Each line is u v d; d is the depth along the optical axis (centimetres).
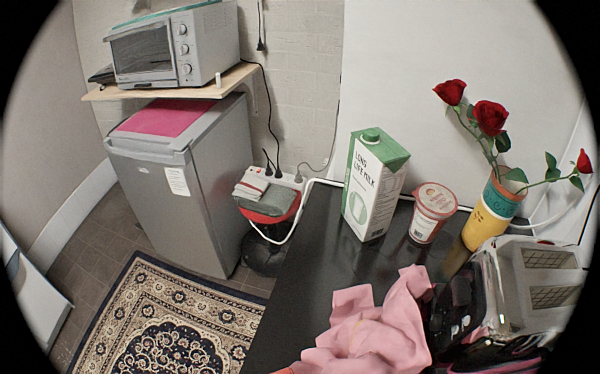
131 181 104.5
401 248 49.2
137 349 103.8
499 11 28.6
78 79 137.7
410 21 36.9
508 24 29.3
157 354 104.0
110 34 79.6
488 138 31.2
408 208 57.0
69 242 151.4
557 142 37.8
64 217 148.2
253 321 123.5
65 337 96.3
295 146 136.8
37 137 113.5
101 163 182.7
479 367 22.1
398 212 56.2
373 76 45.9
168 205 105.9
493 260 24.5
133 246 155.1
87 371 84.6
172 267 145.3
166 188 98.8
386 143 41.9
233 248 140.6
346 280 44.7
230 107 109.9
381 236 51.6
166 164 90.1
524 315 18.2
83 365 86.5
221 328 119.6
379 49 42.2
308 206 57.8
